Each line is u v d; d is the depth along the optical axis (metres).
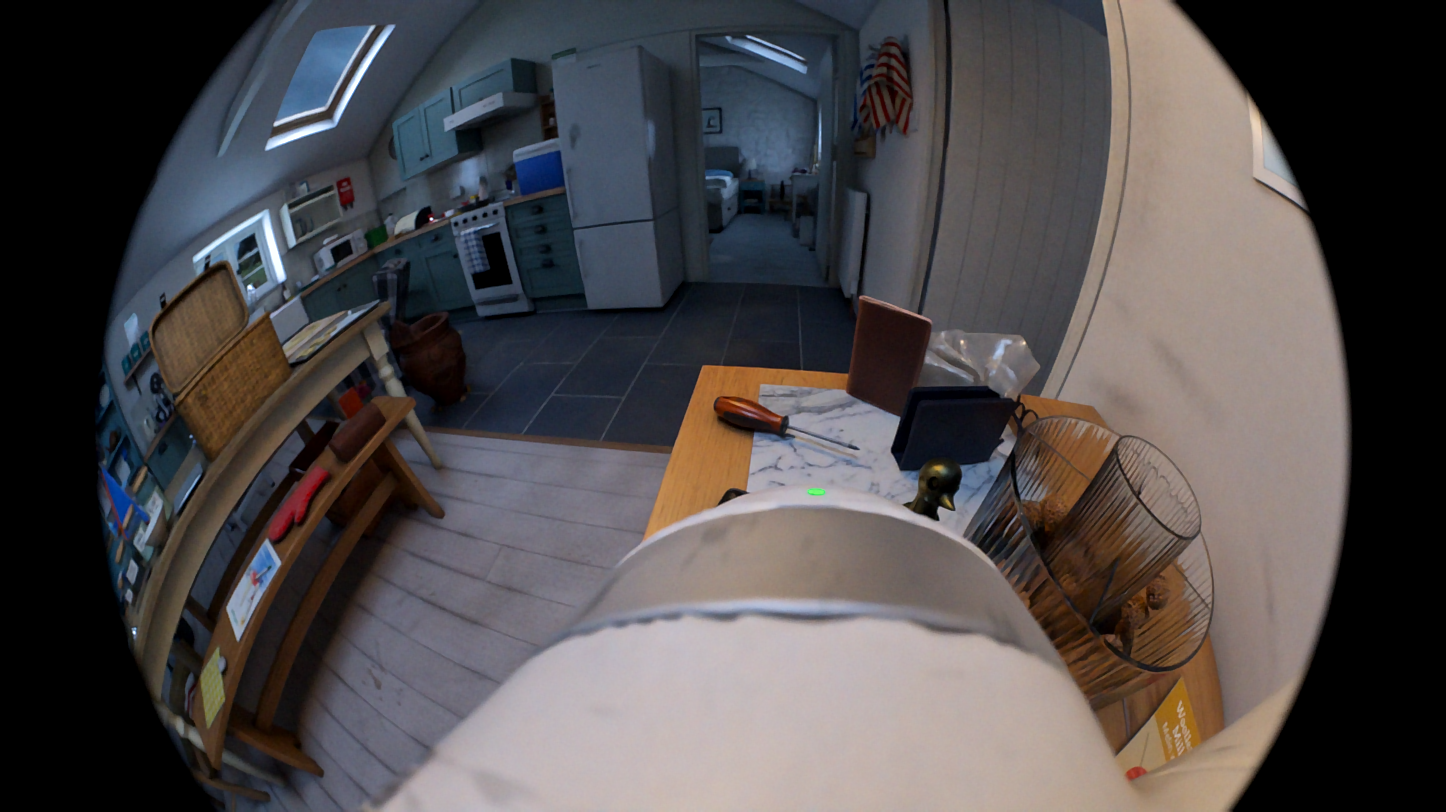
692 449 0.351
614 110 1.560
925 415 0.273
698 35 1.598
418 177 2.292
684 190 2.404
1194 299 0.175
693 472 0.329
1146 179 0.193
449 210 2.545
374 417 0.867
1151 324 0.261
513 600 0.970
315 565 0.953
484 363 2.092
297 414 0.685
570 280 2.387
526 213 2.066
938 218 1.152
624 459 1.410
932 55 0.706
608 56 1.323
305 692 0.553
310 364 0.686
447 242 2.207
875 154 1.613
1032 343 1.311
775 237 4.104
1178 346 0.217
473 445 1.504
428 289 2.497
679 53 1.688
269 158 0.772
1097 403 0.390
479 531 1.156
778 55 2.975
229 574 0.573
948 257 1.183
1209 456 0.172
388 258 2.299
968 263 1.176
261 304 1.405
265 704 0.315
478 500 1.263
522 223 2.108
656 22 1.512
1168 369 0.239
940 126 0.894
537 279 2.399
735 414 0.357
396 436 1.588
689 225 2.585
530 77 1.724
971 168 0.936
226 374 0.378
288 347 0.806
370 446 0.848
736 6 1.397
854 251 2.028
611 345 2.114
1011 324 1.285
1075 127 0.657
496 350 2.214
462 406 1.747
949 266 1.204
